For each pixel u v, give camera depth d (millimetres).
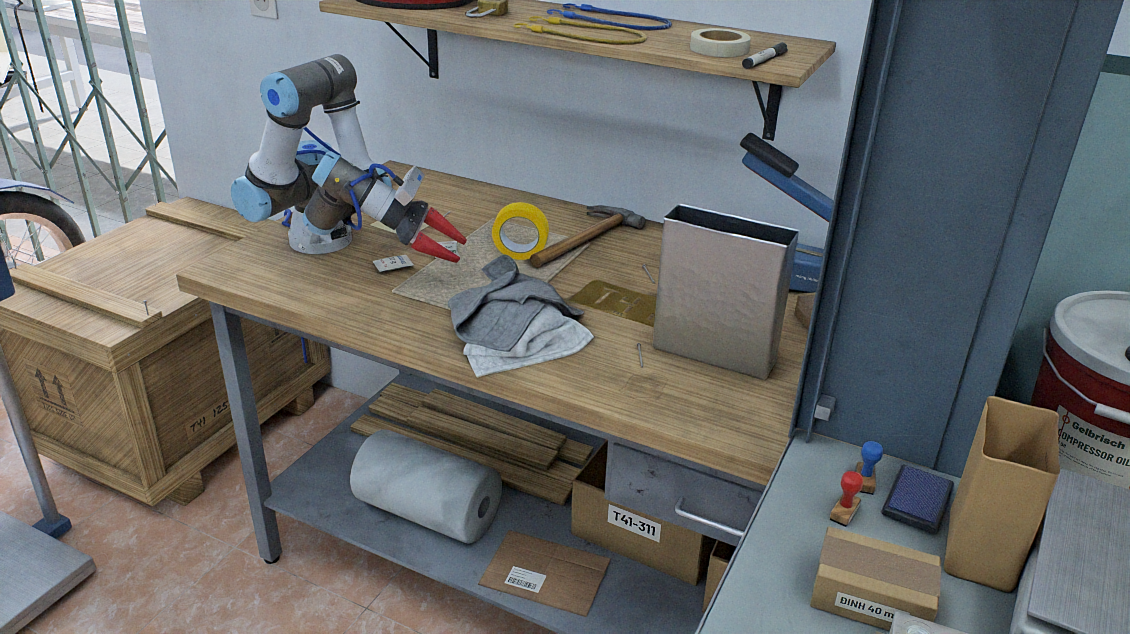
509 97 2088
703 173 1951
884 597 945
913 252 1074
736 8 1763
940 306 1088
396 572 2210
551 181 2139
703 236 1457
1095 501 1018
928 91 987
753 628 965
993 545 993
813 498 1139
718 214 1501
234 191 1737
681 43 1669
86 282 2288
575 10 1872
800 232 1910
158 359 2201
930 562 982
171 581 2171
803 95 1779
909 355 1135
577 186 2112
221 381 2414
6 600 2023
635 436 1438
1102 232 1644
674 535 1890
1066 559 941
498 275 1798
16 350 2283
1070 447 1543
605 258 1895
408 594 2153
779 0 1720
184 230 2549
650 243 1959
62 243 2900
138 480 2277
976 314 1073
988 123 974
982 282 1052
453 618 2096
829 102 1763
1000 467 947
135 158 4419
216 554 2247
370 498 2039
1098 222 1640
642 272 1846
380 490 2011
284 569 2211
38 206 2777
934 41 962
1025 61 932
